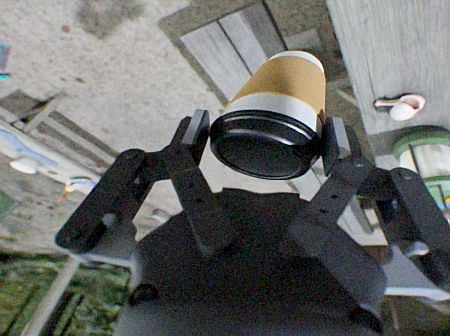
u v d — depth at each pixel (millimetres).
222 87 928
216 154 171
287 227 101
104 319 5114
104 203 109
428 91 489
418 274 95
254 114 142
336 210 100
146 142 2036
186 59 1335
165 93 1560
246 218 104
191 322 59
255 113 142
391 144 606
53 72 1555
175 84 1488
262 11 689
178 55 1322
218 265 91
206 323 58
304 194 1502
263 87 160
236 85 911
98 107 1766
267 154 156
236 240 97
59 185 3054
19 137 1433
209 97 1533
